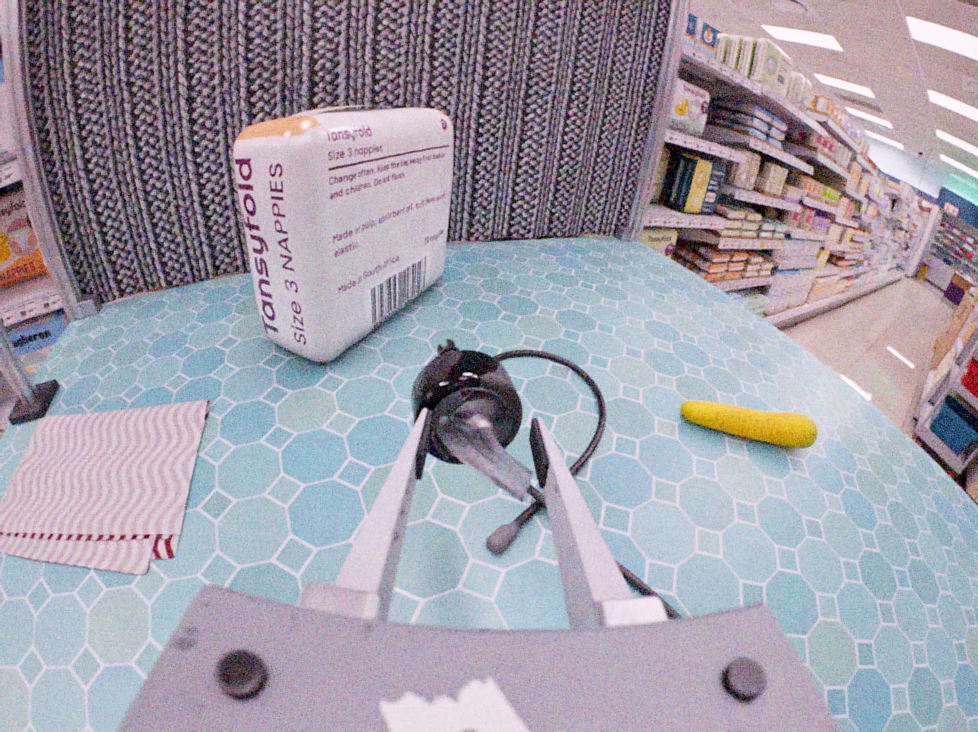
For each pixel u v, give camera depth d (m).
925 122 3.501
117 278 0.457
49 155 0.293
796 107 1.299
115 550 0.195
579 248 0.761
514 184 0.701
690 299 0.633
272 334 0.383
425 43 0.473
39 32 0.183
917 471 0.331
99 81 0.286
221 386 0.354
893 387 2.140
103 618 0.156
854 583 0.225
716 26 4.379
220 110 0.405
